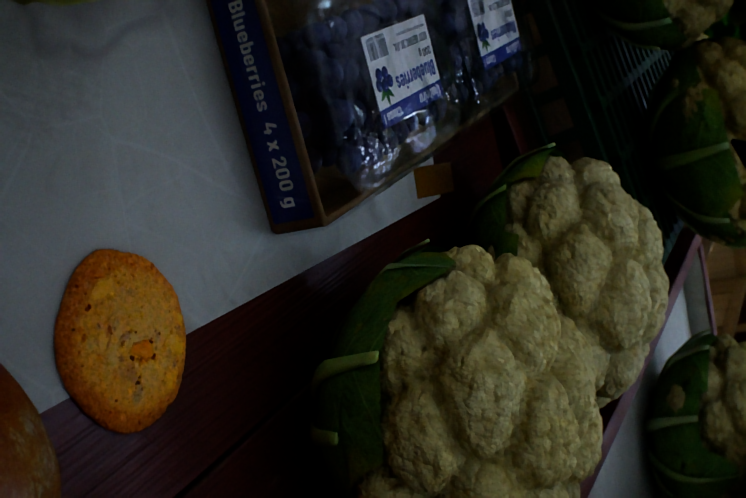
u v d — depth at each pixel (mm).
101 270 345
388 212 547
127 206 368
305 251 471
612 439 655
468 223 600
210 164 416
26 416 260
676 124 710
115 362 343
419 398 383
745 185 695
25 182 325
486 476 382
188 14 413
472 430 375
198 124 411
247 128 435
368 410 389
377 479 389
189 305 393
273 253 448
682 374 794
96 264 345
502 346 391
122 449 350
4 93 320
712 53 716
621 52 788
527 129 855
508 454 390
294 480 441
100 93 362
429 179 597
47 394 322
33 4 335
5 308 311
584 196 564
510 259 442
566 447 397
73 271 340
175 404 379
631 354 550
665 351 925
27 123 328
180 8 409
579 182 579
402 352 393
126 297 353
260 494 418
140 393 352
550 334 408
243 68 425
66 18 349
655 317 560
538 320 408
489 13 573
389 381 393
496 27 580
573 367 415
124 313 351
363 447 389
